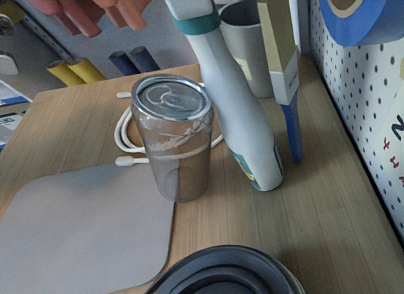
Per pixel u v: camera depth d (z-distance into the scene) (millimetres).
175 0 118
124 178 329
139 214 297
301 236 279
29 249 277
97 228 289
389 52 204
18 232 289
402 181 239
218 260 165
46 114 418
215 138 372
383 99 236
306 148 354
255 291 156
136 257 267
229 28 317
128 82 463
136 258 267
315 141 361
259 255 163
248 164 244
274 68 183
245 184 322
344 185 316
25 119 412
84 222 294
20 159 361
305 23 441
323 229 283
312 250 269
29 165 354
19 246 279
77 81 1355
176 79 197
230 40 336
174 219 297
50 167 350
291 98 220
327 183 319
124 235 282
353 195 307
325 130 373
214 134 377
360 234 278
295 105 243
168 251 271
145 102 174
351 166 333
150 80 184
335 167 333
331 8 119
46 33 1378
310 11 428
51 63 1432
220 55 174
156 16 1474
